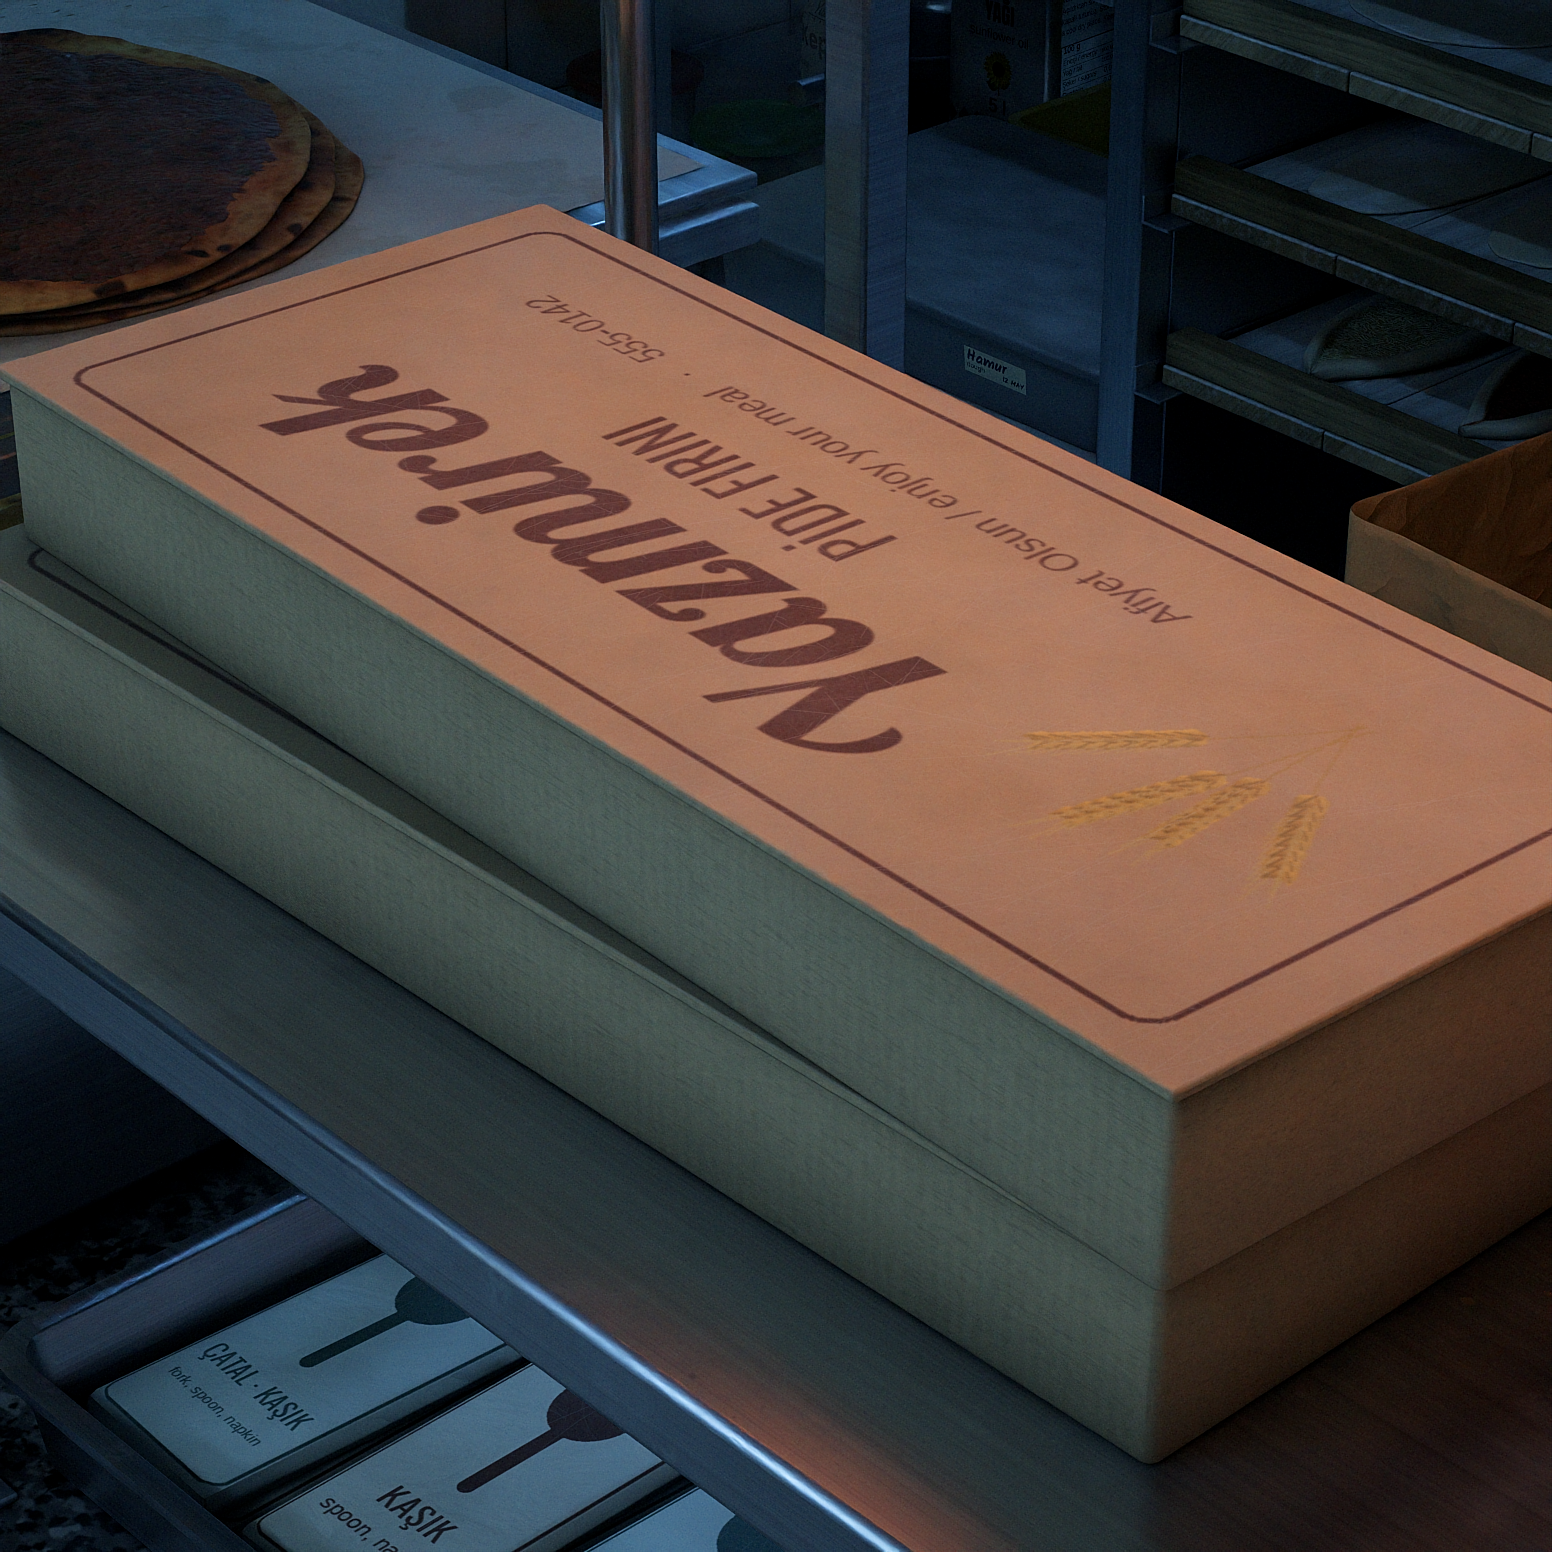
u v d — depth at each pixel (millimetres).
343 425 969
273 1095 890
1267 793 812
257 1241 1261
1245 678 855
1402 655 864
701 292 1041
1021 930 766
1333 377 3221
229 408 978
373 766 917
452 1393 1223
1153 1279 744
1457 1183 817
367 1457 1186
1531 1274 830
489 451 956
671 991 839
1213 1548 755
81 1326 1221
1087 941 762
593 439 961
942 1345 810
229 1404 1206
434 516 925
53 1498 1211
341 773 918
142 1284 1233
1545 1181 843
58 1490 1214
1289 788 814
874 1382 800
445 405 979
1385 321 3306
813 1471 775
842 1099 809
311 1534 1154
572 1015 875
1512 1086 796
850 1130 811
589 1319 818
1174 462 3330
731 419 971
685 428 967
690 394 984
